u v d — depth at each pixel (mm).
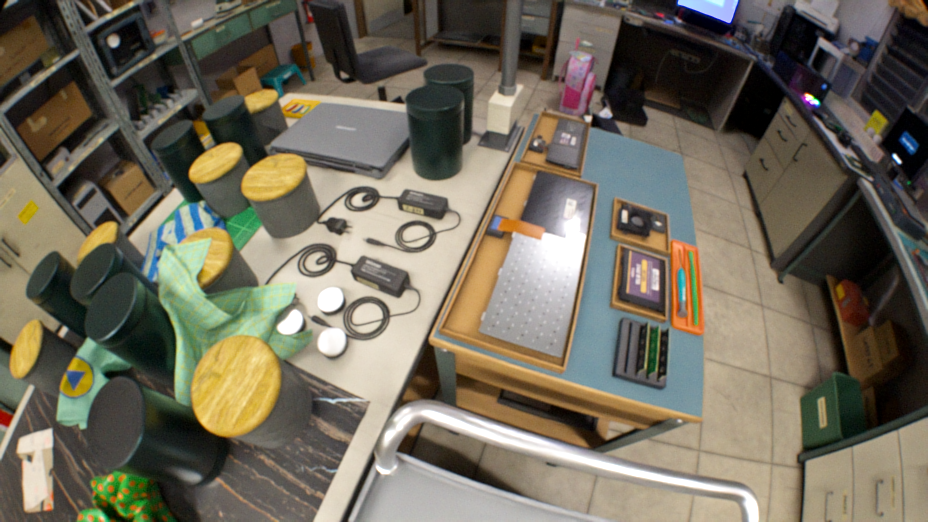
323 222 606
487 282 486
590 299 474
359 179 698
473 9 2832
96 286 331
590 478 986
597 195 606
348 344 475
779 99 2238
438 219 625
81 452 319
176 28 1334
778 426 1020
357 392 440
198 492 332
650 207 593
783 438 985
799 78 1346
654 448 1031
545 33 2332
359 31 3350
